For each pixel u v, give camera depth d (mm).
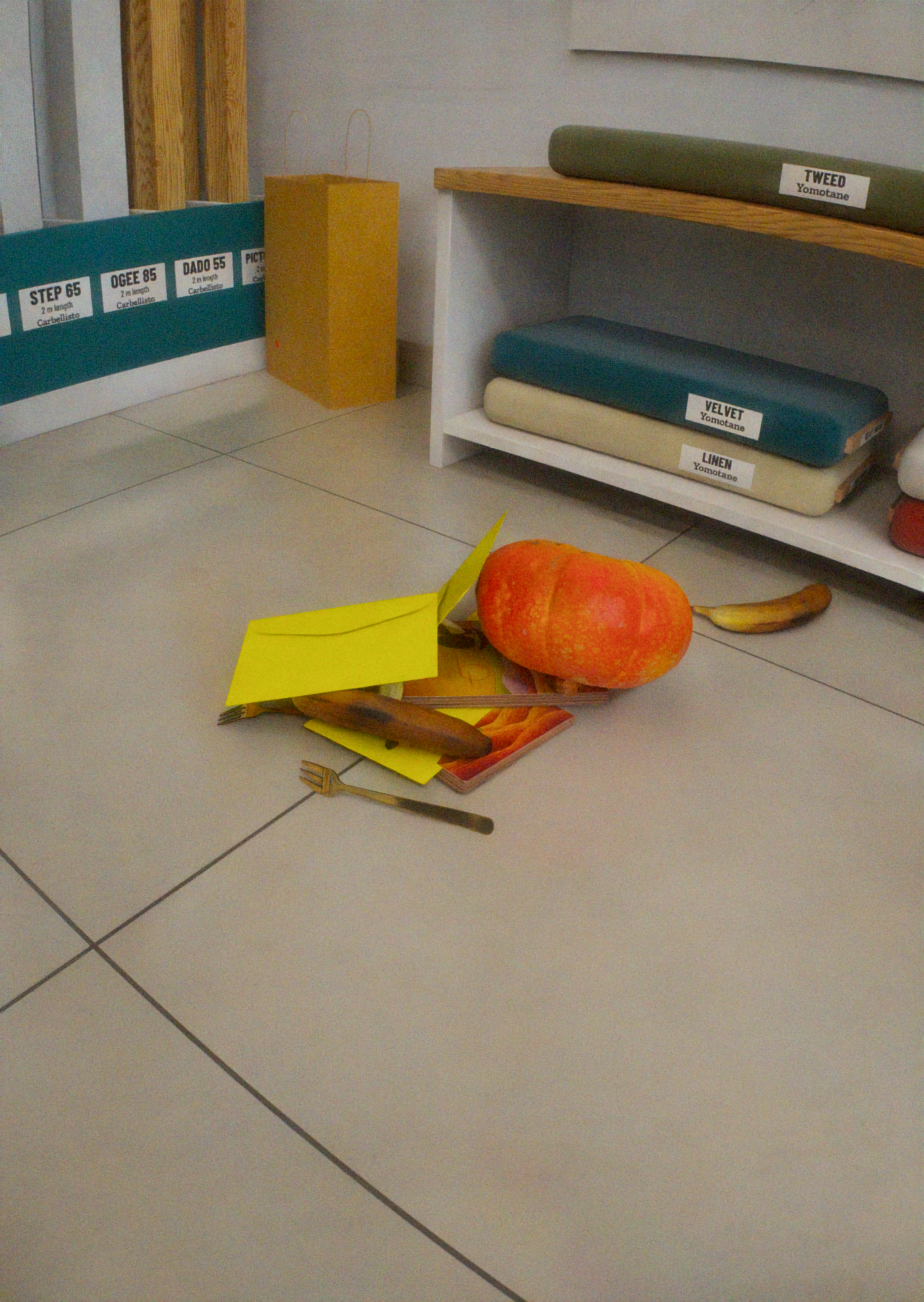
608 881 597
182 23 1387
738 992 522
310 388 1448
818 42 926
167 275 1361
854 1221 396
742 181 842
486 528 1056
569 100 1165
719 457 992
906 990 522
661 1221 400
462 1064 475
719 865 613
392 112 1344
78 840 598
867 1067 475
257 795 651
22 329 1197
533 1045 487
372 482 1160
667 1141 438
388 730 648
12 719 706
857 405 952
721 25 983
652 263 1202
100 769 662
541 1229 396
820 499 944
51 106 1223
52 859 580
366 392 1431
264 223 1439
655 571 680
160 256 1336
